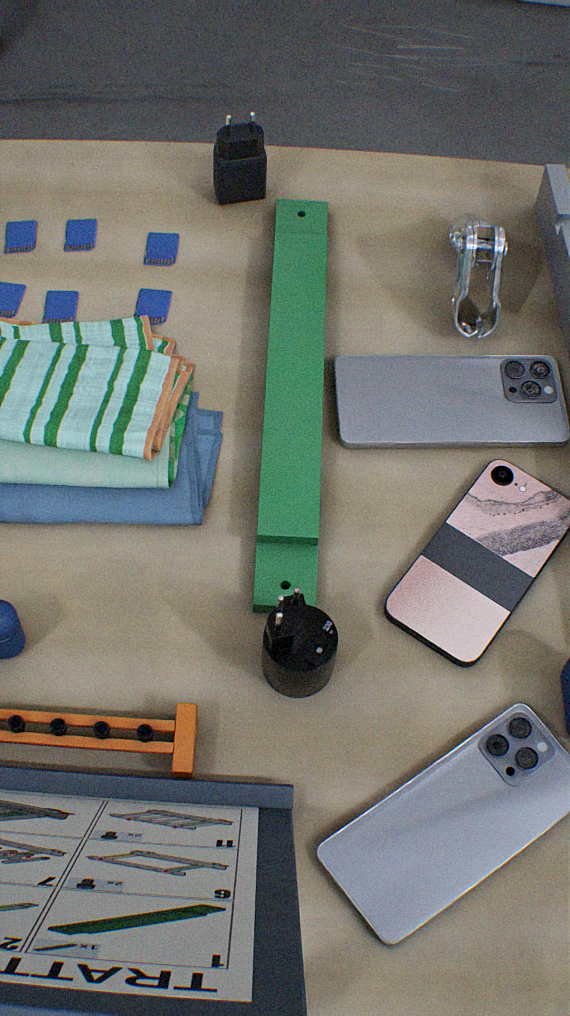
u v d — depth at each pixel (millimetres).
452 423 870
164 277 937
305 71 2293
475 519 834
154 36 2335
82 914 509
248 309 924
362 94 2265
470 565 817
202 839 646
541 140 2225
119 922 503
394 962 697
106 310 920
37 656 784
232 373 895
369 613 807
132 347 890
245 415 878
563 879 724
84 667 782
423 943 703
